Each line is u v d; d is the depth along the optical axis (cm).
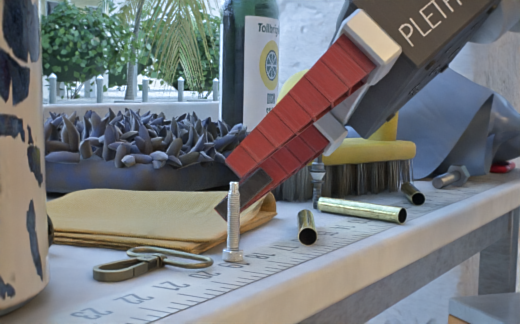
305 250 44.0
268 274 38.3
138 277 37.4
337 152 62.4
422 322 101.0
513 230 87.0
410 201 63.4
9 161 29.8
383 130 69.5
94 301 33.0
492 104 83.0
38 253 32.0
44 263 32.6
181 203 52.8
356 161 64.1
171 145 58.9
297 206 59.9
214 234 44.4
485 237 78.7
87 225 45.6
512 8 42.1
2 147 29.5
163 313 31.6
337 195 66.2
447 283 99.2
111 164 58.3
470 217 62.8
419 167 78.1
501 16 42.2
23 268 30.7
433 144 76.7
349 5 37.6
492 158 84.3
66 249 43.1
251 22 87.6
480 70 98.0
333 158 62.2
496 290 87.8
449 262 68.9
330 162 62.2
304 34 105.3
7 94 29.6
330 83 35.6
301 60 105.7
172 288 35.4
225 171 66.1
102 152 59.0
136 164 57.6
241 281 36.9
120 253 42.4
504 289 87.4
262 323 35.2
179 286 35.7
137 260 38.7
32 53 31.3
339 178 64.4
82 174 58.8
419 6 37.8
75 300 33.3
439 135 76.2
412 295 101.3
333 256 42.8
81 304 32.7
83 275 37.5
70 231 44.3
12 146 30.0
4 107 29.5
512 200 74.7
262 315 35.2
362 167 66.8
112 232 44.0
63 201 51.6
